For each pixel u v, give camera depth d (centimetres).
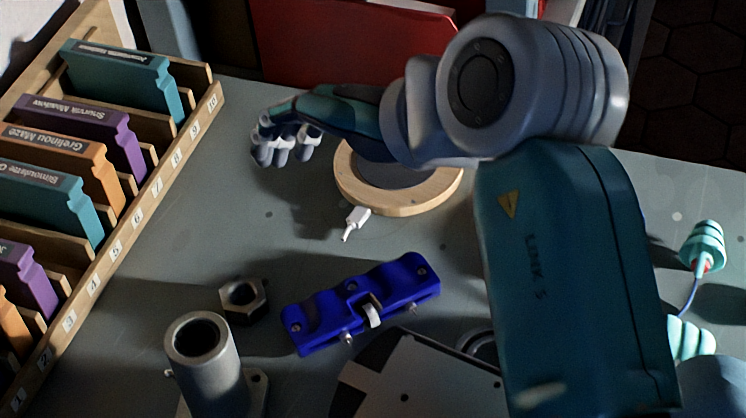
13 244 67.1
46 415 68.0
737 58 216.5
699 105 208.3
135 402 68.1
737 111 206.2
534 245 38.3
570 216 37.5
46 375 69.8
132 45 98.6
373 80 97.8
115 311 73.3
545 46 38.8
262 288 71.4
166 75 79.8
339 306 69.9
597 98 40.3
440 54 92.2
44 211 72.7
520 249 38.8
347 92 49.2
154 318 72.5
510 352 39.0
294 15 95.2
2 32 80.5
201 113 83.4
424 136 43.2
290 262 74.8
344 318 69.1
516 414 38.6
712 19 225.8
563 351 37.0
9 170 71.7
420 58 43.8
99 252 73.9
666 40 222.8
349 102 48.5
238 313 70.4
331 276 73.6
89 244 72.7
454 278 72.5
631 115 208.2
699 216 74.2
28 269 67.9
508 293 39.2
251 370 67.9
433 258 73.8
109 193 74.6
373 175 78.3
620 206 39.3
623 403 36.0
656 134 204.1
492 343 67.6
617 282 37.8
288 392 67.5
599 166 39.8
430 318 70.4
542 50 38.5
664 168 77.5
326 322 69.0
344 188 77.8
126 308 73.4
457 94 41.0
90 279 72.6
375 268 71.8
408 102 44.2
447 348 61.1
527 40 38.6
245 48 103.0
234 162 82.1
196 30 99.3
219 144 83.7
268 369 68.8
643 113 208.3
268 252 75.6
